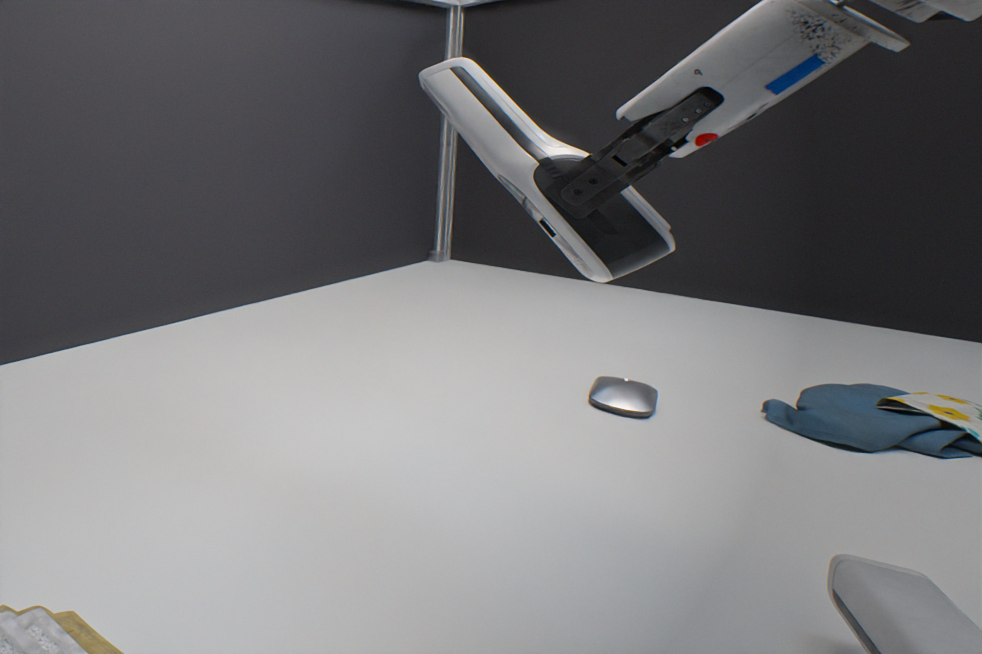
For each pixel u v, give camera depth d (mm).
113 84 935
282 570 451
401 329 991
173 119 1008
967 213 861
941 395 636
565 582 432
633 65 1166
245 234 1134
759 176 1035
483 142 473
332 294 1217
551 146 445
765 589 420
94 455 623
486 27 1386
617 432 641
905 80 896
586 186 408
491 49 1381
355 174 1302
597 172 401
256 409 717
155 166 998
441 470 578
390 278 1336
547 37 1284
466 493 541
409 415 692
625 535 480
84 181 925
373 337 957
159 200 1010
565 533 484
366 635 391
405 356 873
